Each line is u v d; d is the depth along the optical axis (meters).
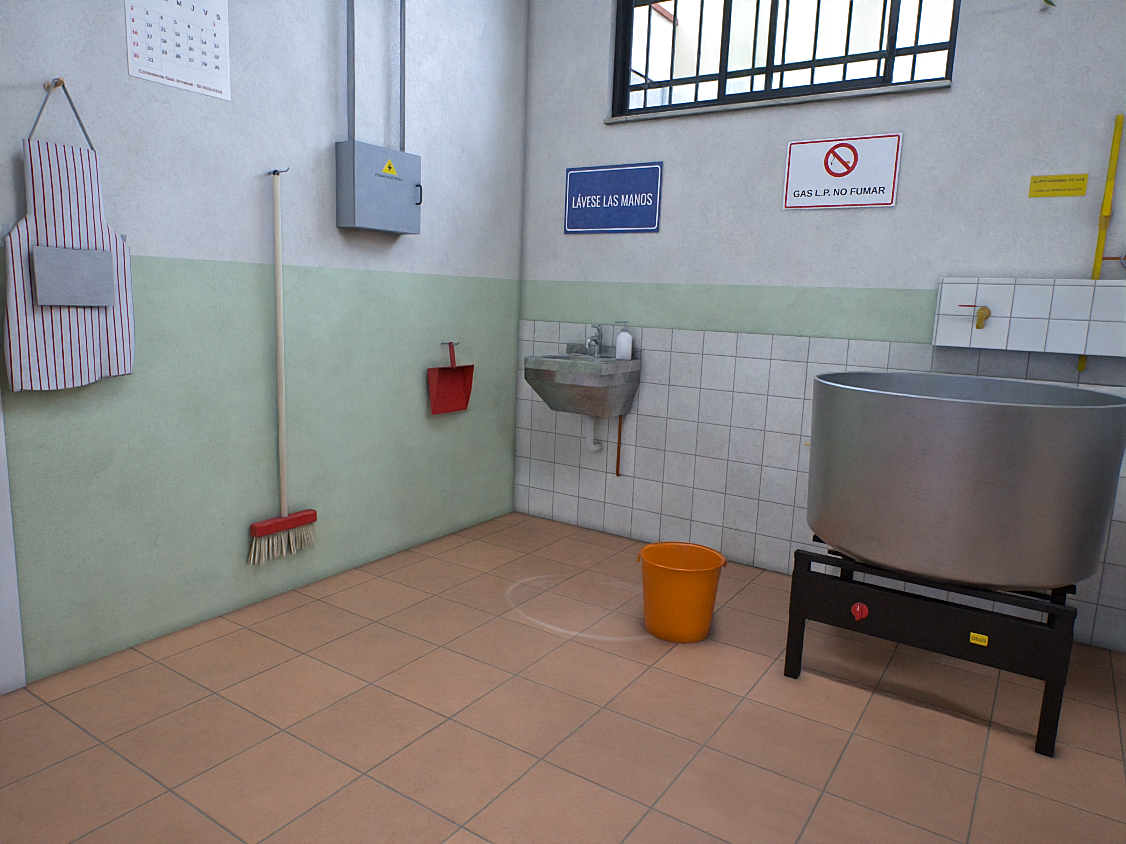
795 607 2.283
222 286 2.468
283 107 2.571
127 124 2.164
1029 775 1.874
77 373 2.075
